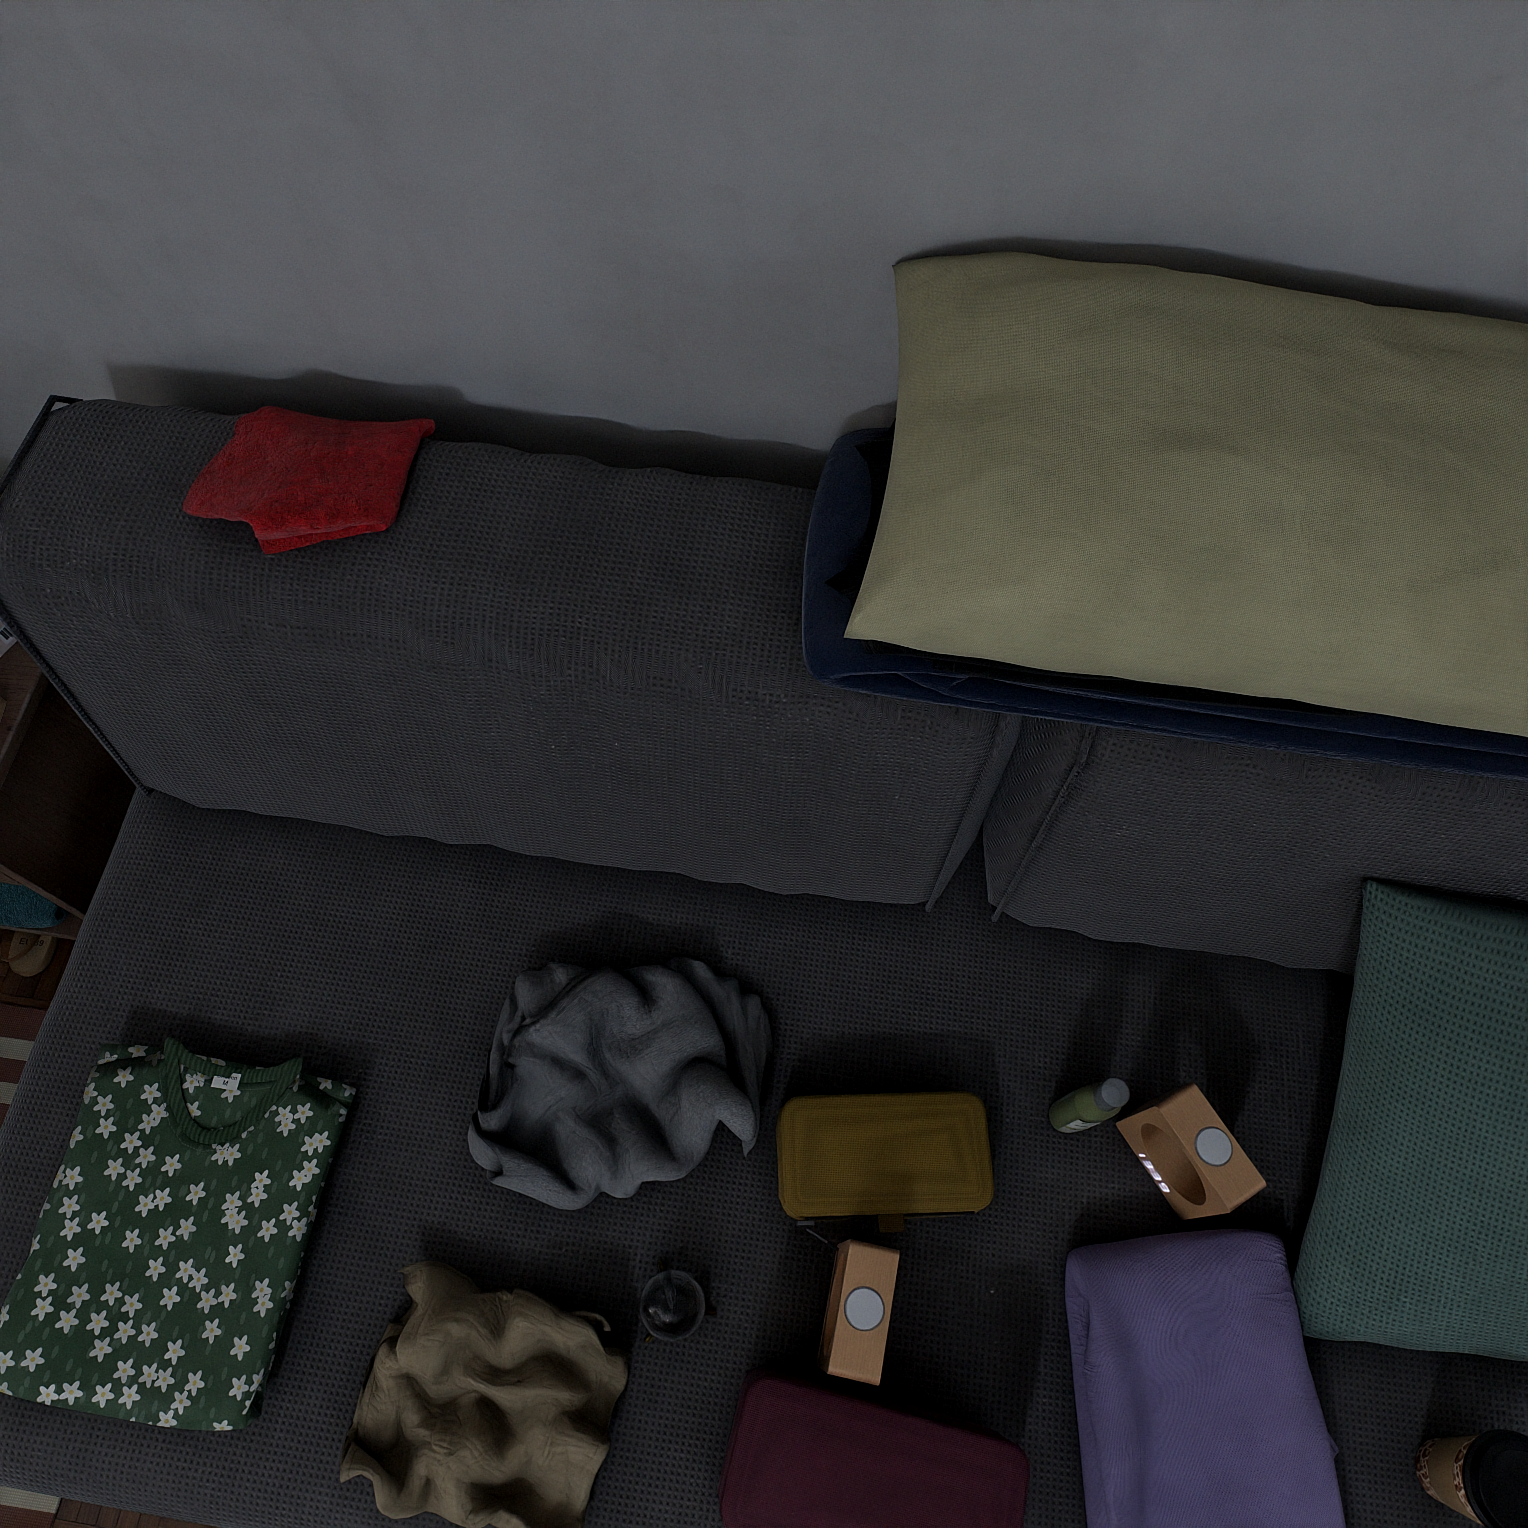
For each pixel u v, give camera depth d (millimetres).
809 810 1087
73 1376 1011
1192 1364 1053
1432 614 684
